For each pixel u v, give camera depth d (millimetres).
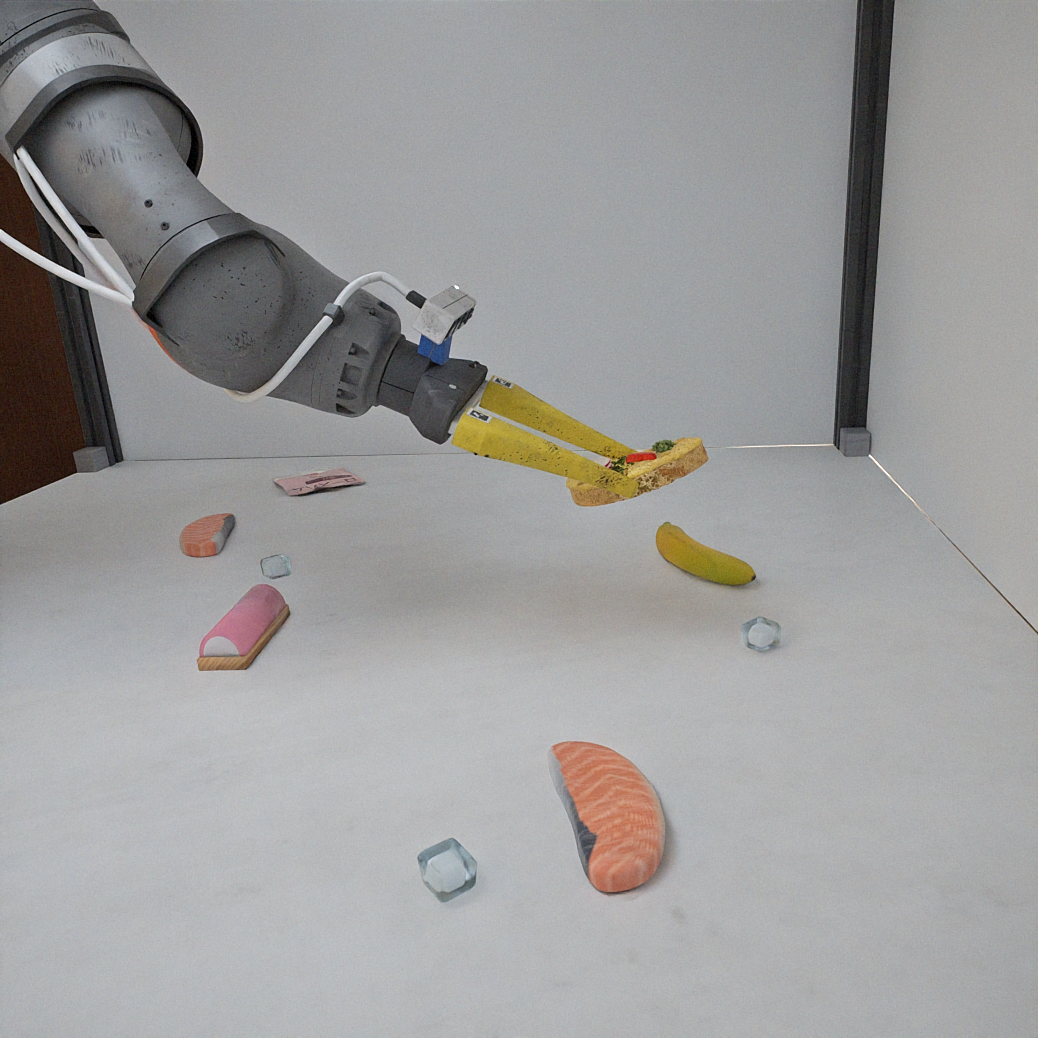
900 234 1125
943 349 960
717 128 1252
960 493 910
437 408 639
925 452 1028
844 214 1266
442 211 1340
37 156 645
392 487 1278
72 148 629
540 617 811
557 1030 388
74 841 535
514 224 1332
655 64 1237
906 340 1102
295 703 683
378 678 715
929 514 1015
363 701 680
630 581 883
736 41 1214
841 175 1250
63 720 678
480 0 1240
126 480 1410
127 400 1512
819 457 1305
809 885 465
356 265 1384
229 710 678
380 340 668
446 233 1350
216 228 603
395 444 1472
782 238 1288
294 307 648
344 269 1389
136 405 1513
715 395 1374
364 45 1279
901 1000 393
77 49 640
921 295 1038
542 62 1255
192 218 607
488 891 474
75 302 1425
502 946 436
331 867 499
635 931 441
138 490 1344
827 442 1374
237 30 1296
